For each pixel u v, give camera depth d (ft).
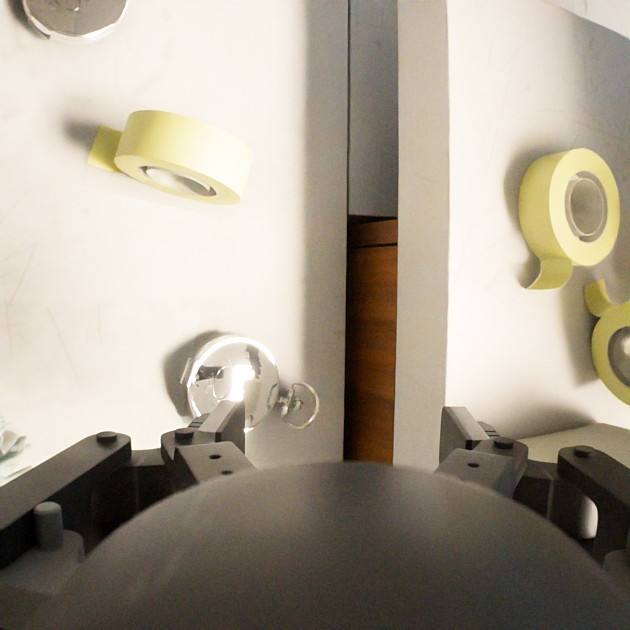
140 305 0.848
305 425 0.904
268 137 0.925
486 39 0.828
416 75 0.864
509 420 0.879
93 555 0.174
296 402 0.947
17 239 0.767
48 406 0.795
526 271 0.880
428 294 0.851
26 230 0.771
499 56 0.840
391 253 0.937
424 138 0.852
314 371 0.982
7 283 0.763
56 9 0.724
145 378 0.856
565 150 0.913
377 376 0.978
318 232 0.973
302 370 0.972
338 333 0.999
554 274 0.868
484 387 0.851
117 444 0.436
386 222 0.948
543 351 0.906
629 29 1.350
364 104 1.002
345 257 0.999
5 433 0.769
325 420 0.996
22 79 0.755
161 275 0.860
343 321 1.003
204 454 0.376
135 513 0.439
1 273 0.759
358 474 0.172
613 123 0.971
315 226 0.970
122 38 0.814
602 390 0.983
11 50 0.746
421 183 0.862
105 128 0.810
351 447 1.057
